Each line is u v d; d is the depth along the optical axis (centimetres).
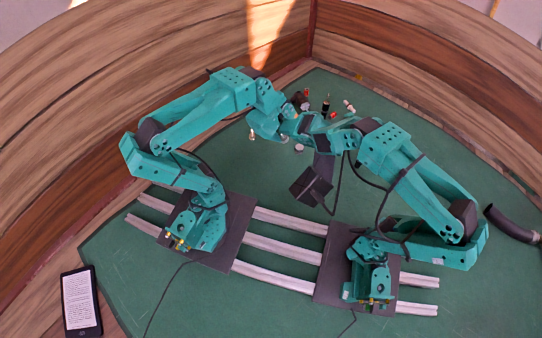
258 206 45.1
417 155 18.1
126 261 37.9
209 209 33.1
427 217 15.5
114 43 29.5
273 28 58.2
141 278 36.1
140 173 19.7
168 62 40.7
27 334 24.4
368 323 30.1
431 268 34.2
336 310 32.2
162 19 33.6
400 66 59.2
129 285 35.0
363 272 29.7
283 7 55.4
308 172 25.8
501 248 32.9
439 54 46.7
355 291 29.8
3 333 22.3
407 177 16.8
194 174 25.8
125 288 34.6
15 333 23.5
